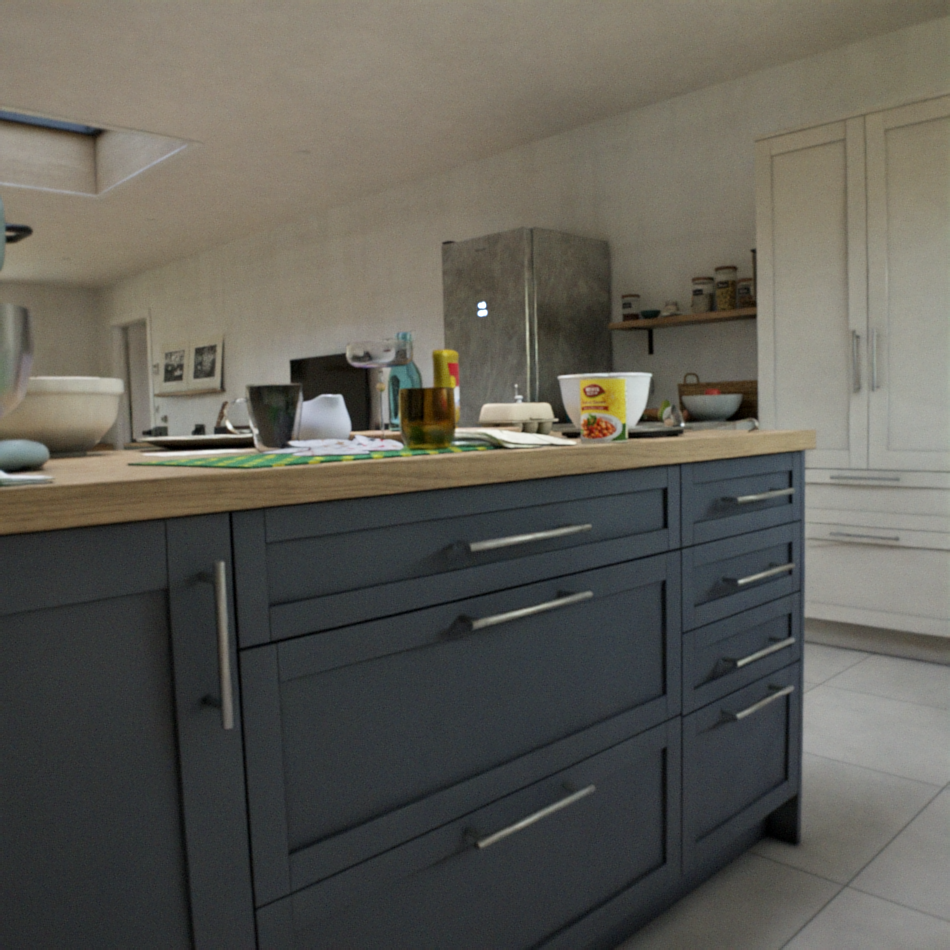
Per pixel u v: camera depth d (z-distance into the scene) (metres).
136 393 9.564
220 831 0.897
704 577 1.562
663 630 1.472
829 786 2.150
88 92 3.894
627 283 4.509
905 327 3.078
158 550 0.842
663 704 1.470
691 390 3.892
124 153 5.314
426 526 1.095
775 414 3.466
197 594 0.872
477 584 1.150
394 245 5.840
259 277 7.109
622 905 1.409
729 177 4.046
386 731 1.060
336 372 6.249
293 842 0.970
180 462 1.038
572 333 4.360
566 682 1.298
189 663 0.868
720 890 1.698
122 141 5.327
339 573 1.004
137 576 0.828
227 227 6.832
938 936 1.503
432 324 5.619
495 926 1.208
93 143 5.653
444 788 1.127
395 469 1.021
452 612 1.120
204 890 0.885
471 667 1.158
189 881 0.874
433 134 4.714
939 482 3.024
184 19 3.218
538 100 4.231
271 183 5.594
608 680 1.371
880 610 3.214
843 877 1.722
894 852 1.809
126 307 9.083
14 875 0.760
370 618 1.028
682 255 4.261
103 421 1.404
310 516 0.965
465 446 1.264
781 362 3.432
